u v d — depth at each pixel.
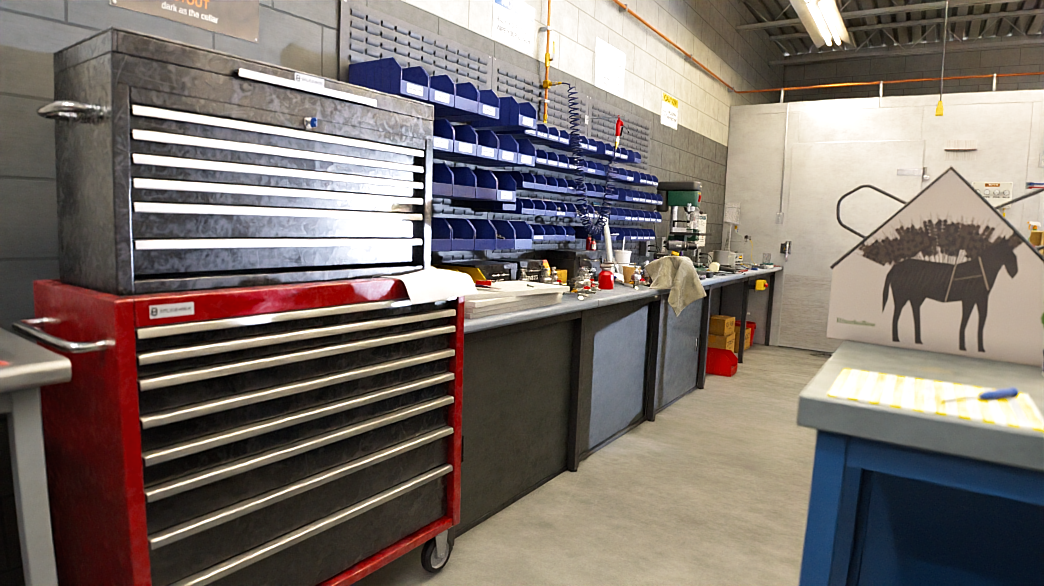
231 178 1.353
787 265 5.919
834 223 5.645
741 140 6.162
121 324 1.064
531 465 2.563
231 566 1.293
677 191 4.540
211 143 1.281
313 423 1.475
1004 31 6.536
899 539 1.258
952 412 0.739
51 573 0.988
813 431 3.469
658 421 3.584
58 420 1.284
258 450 1.354
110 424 1.109
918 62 7.225
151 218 1.217
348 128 1.579
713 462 2.965
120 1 1.568
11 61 1.385
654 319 3.515
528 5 3.123
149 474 1.154
